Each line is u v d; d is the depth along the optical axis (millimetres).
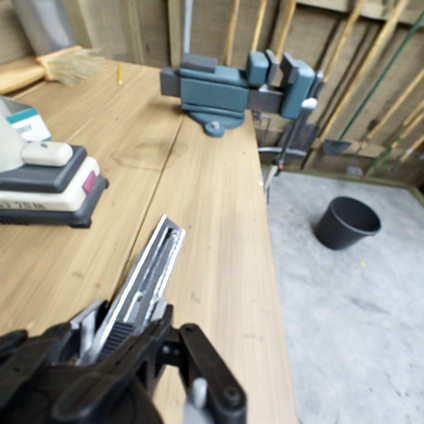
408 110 1434
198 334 104
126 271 182
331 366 891
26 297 158
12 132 162
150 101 427
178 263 194
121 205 231
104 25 942
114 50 1053
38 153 163
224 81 343
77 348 114
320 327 994
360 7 937
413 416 816
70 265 178
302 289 1113
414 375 912
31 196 170
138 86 473
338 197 1269
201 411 69
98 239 199
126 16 1077
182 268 191
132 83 480
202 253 204
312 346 933
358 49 1185
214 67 333
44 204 175
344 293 1131
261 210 257
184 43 798
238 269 198
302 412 778
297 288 1112
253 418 130
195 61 338
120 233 207
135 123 358
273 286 191
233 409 63
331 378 862
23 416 60
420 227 1594
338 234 1184
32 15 416
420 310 1126
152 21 1137
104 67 526
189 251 204
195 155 318
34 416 60
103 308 143
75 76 461
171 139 339
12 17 458
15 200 170
